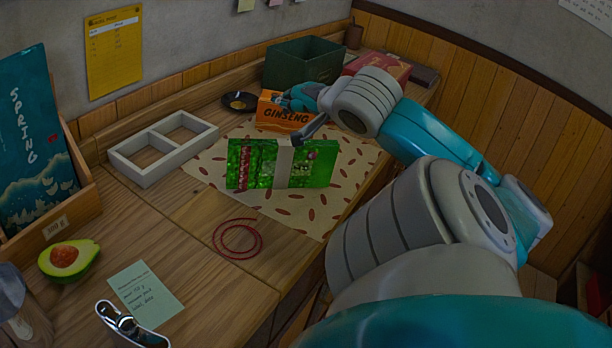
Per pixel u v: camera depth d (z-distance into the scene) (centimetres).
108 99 61.4
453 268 11.7
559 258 141.3
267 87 96.6
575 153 119.3
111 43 55.6
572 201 127.7
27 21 37.6
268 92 80.1
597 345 6.6
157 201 57.7
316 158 63.6
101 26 51.7
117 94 63.0
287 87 93.0
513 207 25.3
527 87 120.9
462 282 11.1
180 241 52.1
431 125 35.4
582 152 117.1
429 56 137.8
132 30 58.6
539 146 128.0
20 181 39.8
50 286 39.1
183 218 56.0
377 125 35.9
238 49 92.4
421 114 35.6
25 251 38.7
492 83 128.7
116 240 49.2
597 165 114.6
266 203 62.4
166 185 61.2
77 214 47.3
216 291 46.5
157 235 52.0
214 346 39.7
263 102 76.7
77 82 52.8
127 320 28.9
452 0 122.5
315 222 60.8
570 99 111.8
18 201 39.8
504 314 7.4
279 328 61.0
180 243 51.8
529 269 146.2
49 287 38.9
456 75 135.4
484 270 11.6
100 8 49.8
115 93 62.4
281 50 97.3
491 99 131.7
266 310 46.0
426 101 115.1
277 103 49.2
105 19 51.7
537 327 7.0
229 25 84.2
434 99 145.2
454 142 35.1
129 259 47.1
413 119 35.5
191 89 78.5
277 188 65.6
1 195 36.8
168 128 73.4
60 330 34.5
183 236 53.0
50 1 39.8
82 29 48.6
